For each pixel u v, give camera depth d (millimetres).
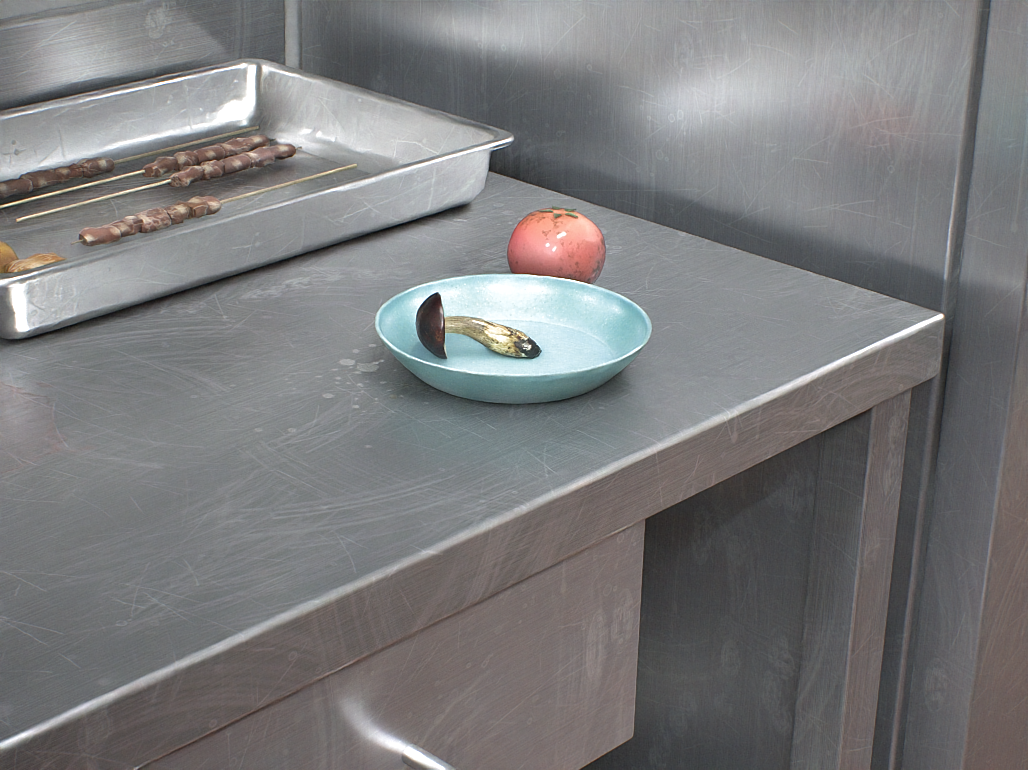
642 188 1378
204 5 1475
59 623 852
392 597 908
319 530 932
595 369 1049
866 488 1215
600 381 1068
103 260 1120
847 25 1229
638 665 1509
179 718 833
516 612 998
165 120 1450
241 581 888
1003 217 1194
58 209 1303
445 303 1156
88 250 1259
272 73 1485
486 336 1100
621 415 1056
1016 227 1190
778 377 1106
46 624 851
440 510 953
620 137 1379
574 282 1161
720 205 1335
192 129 1466
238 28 1504
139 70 1450
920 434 1275
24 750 777
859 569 1236
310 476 983
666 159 1356
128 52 1439
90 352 1115
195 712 839
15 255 1173
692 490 1058
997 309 1214
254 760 891
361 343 1136
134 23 1435
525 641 1011
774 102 1282
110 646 836
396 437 1025
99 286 1138
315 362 1110
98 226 1299
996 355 1223
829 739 1290
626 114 1369
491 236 1302
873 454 1207
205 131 1472
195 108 1467
